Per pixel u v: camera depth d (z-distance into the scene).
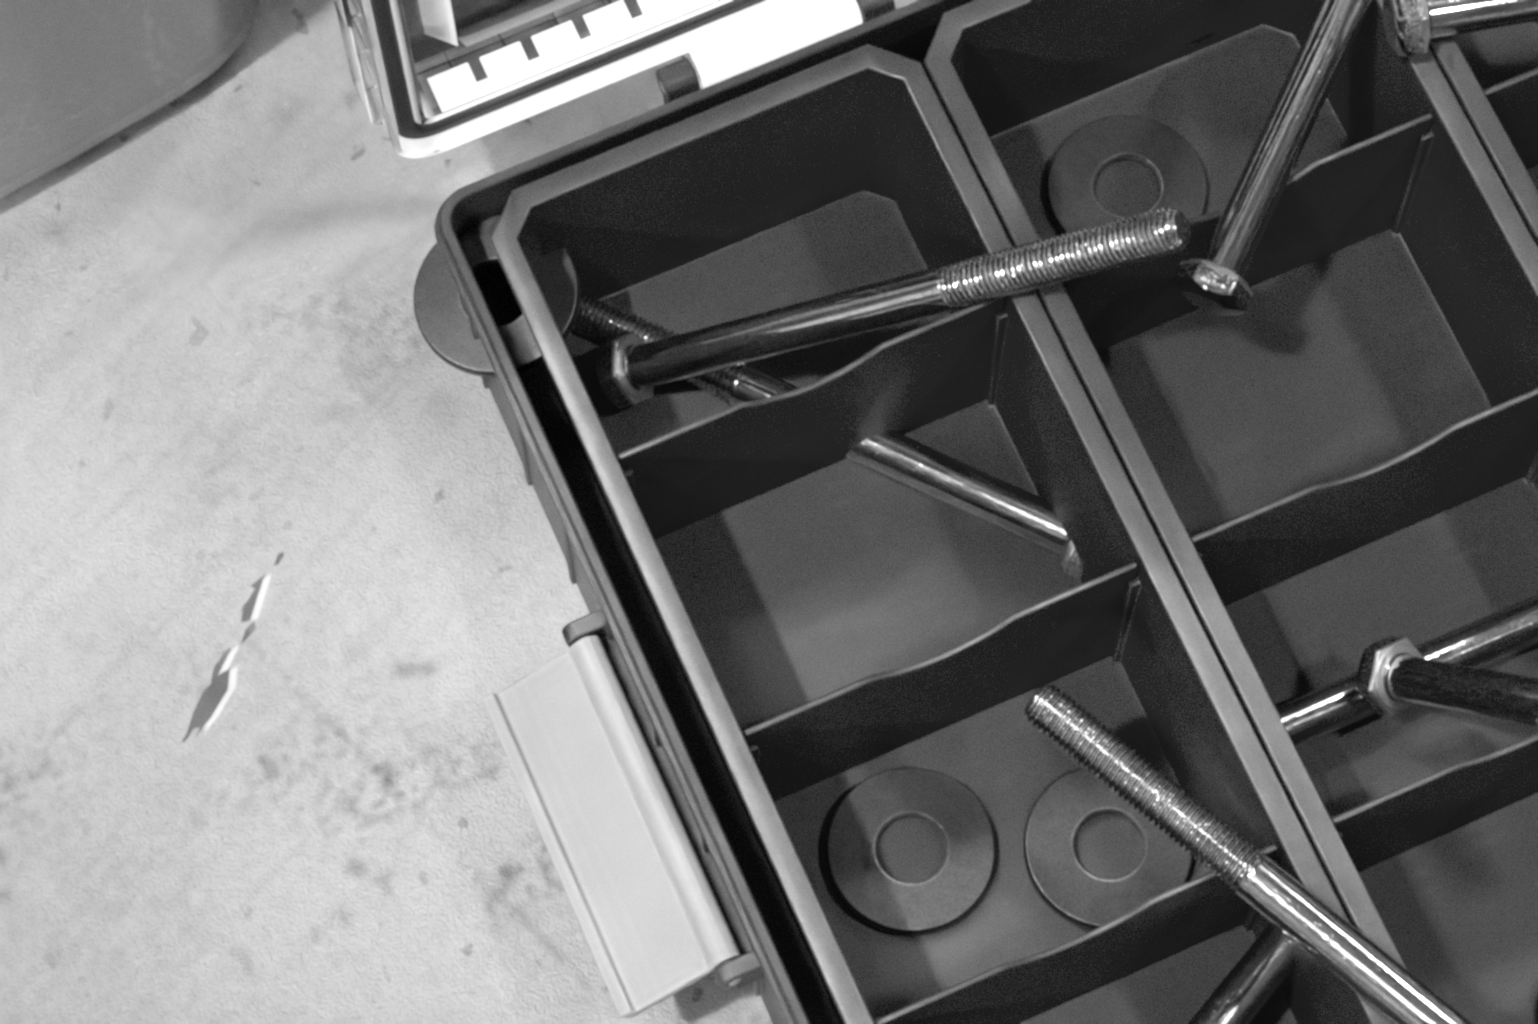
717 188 0.883
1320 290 0.905
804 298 0.906
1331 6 0.859
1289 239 0.888
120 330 0.914
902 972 0.855
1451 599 0.881
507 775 0.878
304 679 0.886
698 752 0.873
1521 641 0.868
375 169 0.926
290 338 0.912
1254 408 0.896
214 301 0.916
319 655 0.888
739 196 0.891
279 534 0.897
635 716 0.842
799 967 0.857
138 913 0.869
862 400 0.866
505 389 0.855
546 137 0.928
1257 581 0.874
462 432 0.905
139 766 0.880
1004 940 0.857
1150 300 0.886
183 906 0.870
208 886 0.871
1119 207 0.912
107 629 0.891
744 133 0.865
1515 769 0.836
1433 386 0.897
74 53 0.884
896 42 0.888
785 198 0.901
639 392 0.889
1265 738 0.813
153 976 0.865
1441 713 0.872
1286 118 0.854
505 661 0.887
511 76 0.867
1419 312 0.903
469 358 0.871
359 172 0.926
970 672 0.844
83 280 0.918
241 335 0.913
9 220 0.923
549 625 0.889
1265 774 0.811
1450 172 0.864
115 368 0.911
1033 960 0.805
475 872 0.871
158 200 0.924
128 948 0.867
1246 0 0.912
